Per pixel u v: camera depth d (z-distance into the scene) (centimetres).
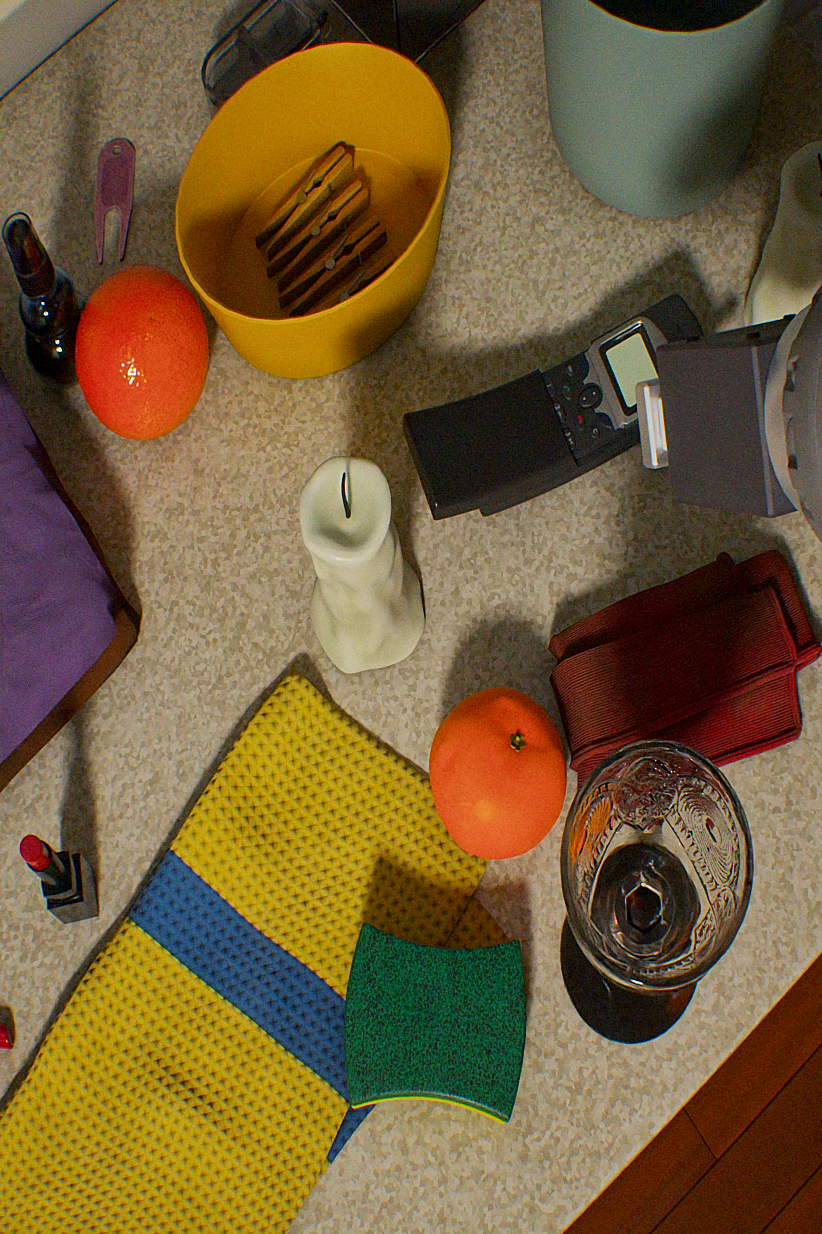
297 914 73.2
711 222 83.6
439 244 84.3
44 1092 70.4
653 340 78.1
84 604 73.9
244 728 75.2
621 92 74.5
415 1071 67.5
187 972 72.7
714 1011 70.5
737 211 83.7
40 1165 69.9
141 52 90.3
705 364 56.9
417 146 83.4
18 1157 69.8
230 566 79.2
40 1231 69.1
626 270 83.0
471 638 77.1
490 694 71.9
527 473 76.6
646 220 83.9
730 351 54.8
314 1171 69.3
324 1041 71.2
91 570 74.7
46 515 75.4
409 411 81.2
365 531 67.4
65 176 87.8
